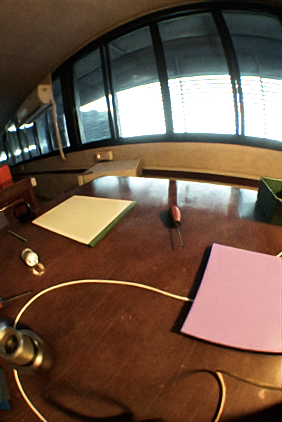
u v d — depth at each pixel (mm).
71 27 689
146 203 453
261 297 132
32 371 68
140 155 1447
